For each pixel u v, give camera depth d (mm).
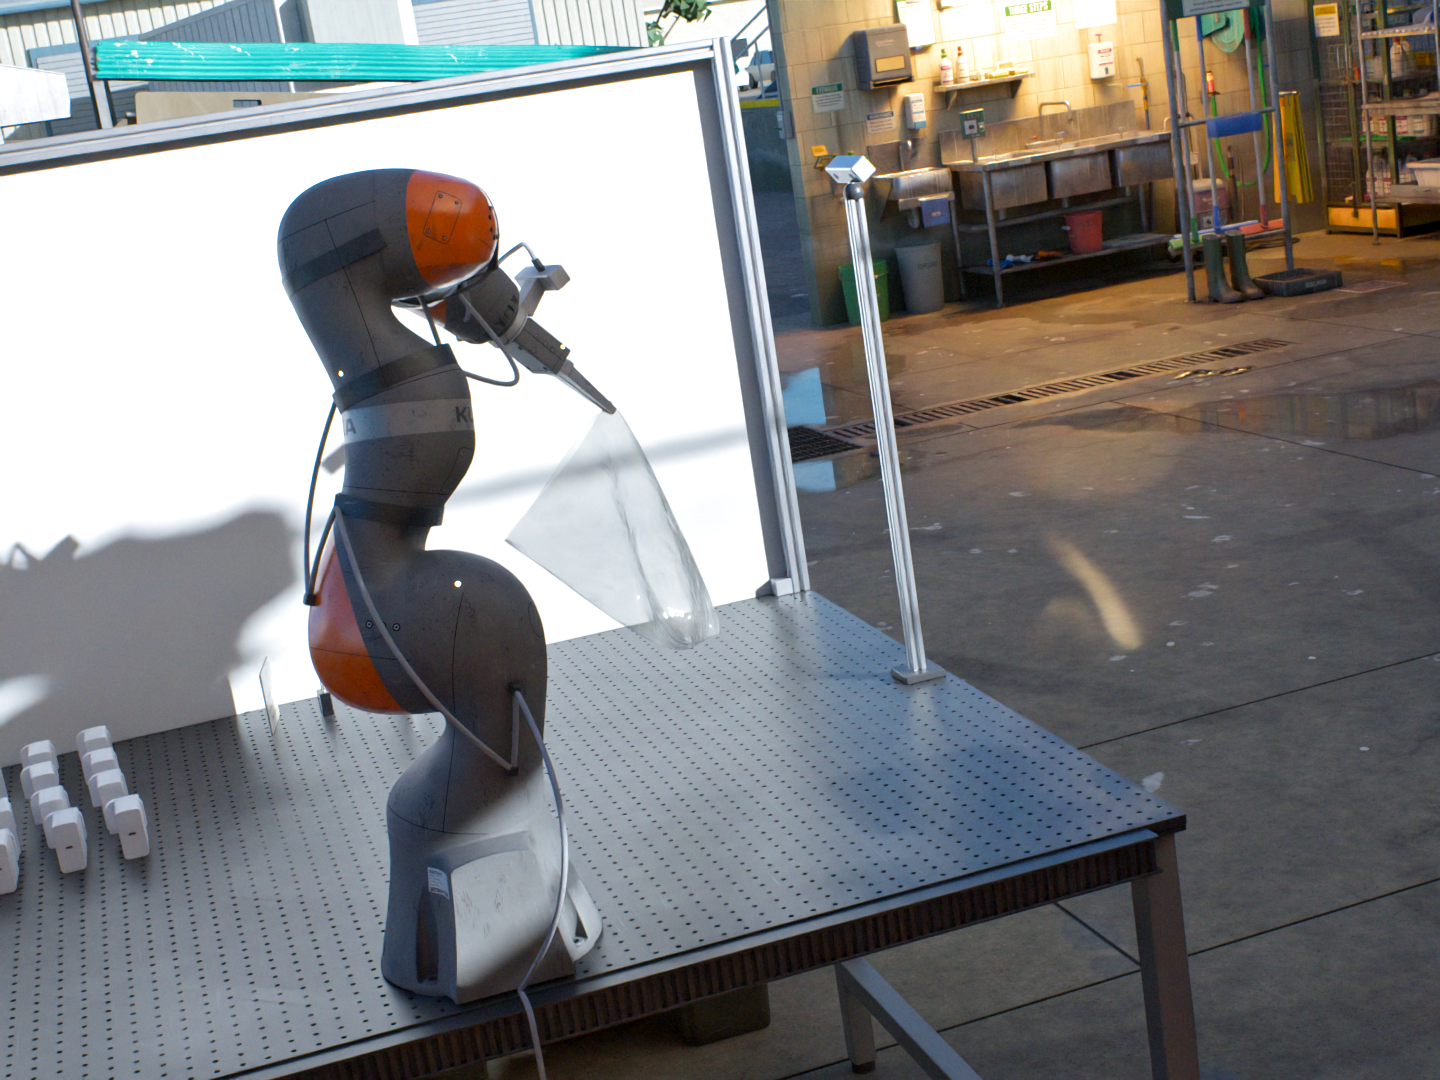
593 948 2230
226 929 2436
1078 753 2588
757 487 3509
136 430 3185
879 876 2306
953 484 8250
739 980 2185
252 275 3196
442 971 2164
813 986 4086
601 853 2496
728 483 3492
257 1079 2051
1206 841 4490
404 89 3187
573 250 3341
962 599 6618
